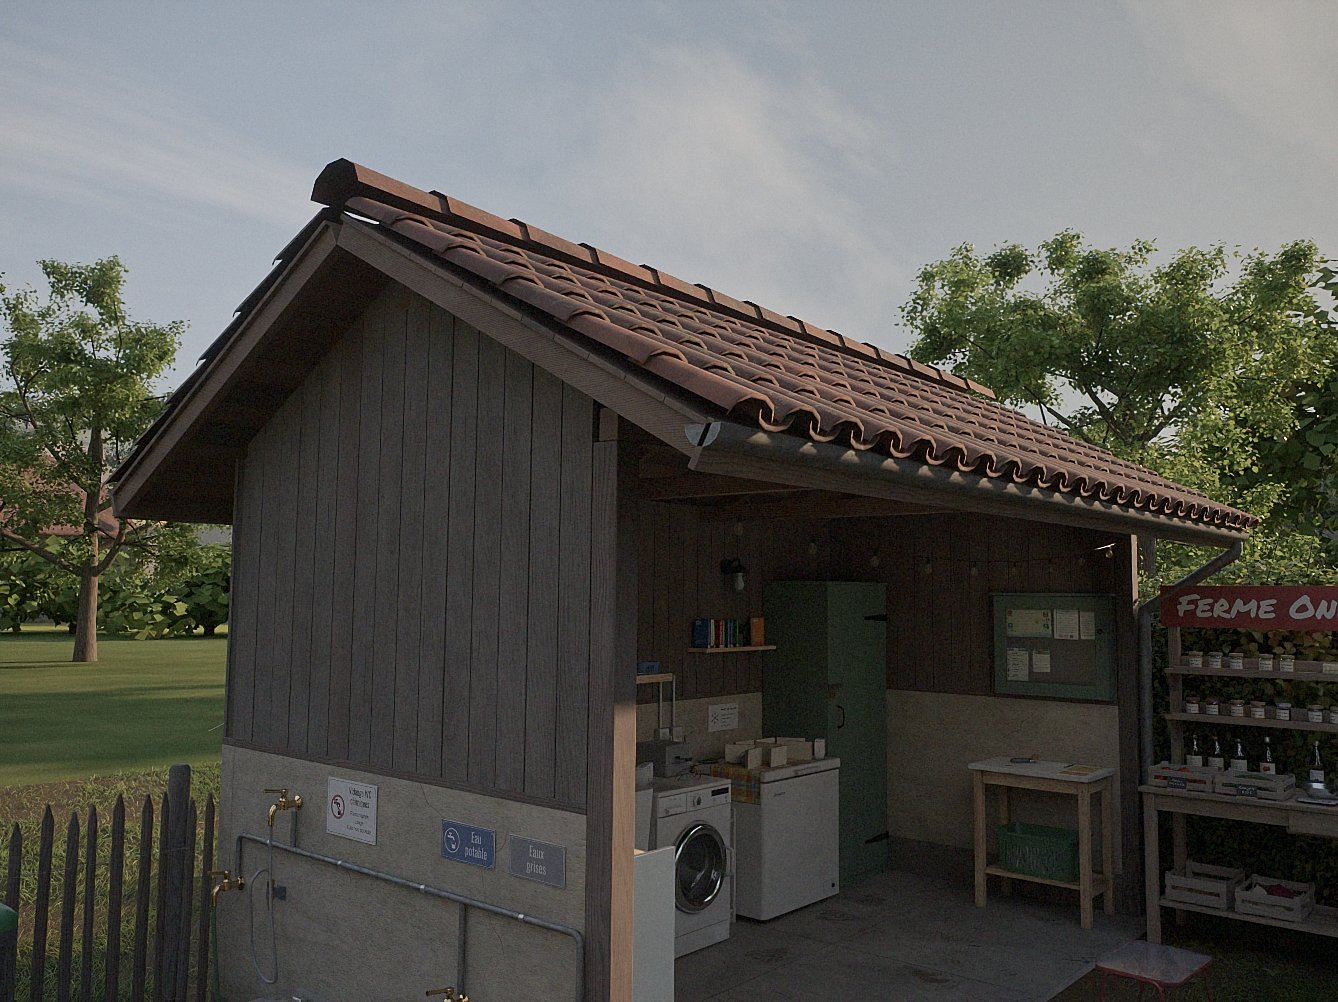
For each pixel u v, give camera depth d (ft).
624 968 10.156
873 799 23.769
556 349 9.715
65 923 13.267
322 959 12.940
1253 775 19.144
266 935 13.760
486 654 11.437
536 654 10.945
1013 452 13.420
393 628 12.509
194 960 18.061
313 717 13.434
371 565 12.880
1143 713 21.230
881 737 24.153
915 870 24.015
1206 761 21.765
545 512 11.011
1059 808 22.090
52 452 90.248
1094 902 21.510
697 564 22.223
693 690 21.919
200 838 26.886
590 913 10.208
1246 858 21.047
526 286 10.060
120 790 33.129
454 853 11.505
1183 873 20.629
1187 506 17.117
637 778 18.627
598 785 10.261
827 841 21.714
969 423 15.329
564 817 10.525
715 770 20.957
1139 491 15.303
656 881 11.134
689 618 21.932
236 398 14.434
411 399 12.606
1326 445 158.751
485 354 11.805
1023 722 22.698
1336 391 162.458
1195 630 21.676
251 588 14.607
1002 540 23.281
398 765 12.265
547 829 10.663
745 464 8.945
